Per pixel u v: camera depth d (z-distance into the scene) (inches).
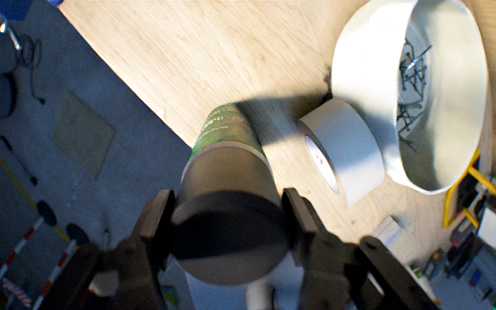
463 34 5.87
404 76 10.25
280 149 11.42
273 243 3.40
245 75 9.73
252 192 3.16
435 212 16.58
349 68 8.02
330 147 7.21
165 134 44.61
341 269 2.35
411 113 11.52
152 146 45.22
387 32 5.29
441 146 9.36
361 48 7.05
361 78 7.23
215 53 9.15
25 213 46.69
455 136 8.62
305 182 12.44
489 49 9.47
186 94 9.71
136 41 8.32
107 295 2.29
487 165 16.41
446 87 9.28
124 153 44.84
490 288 18.32
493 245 10.15
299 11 8.74
